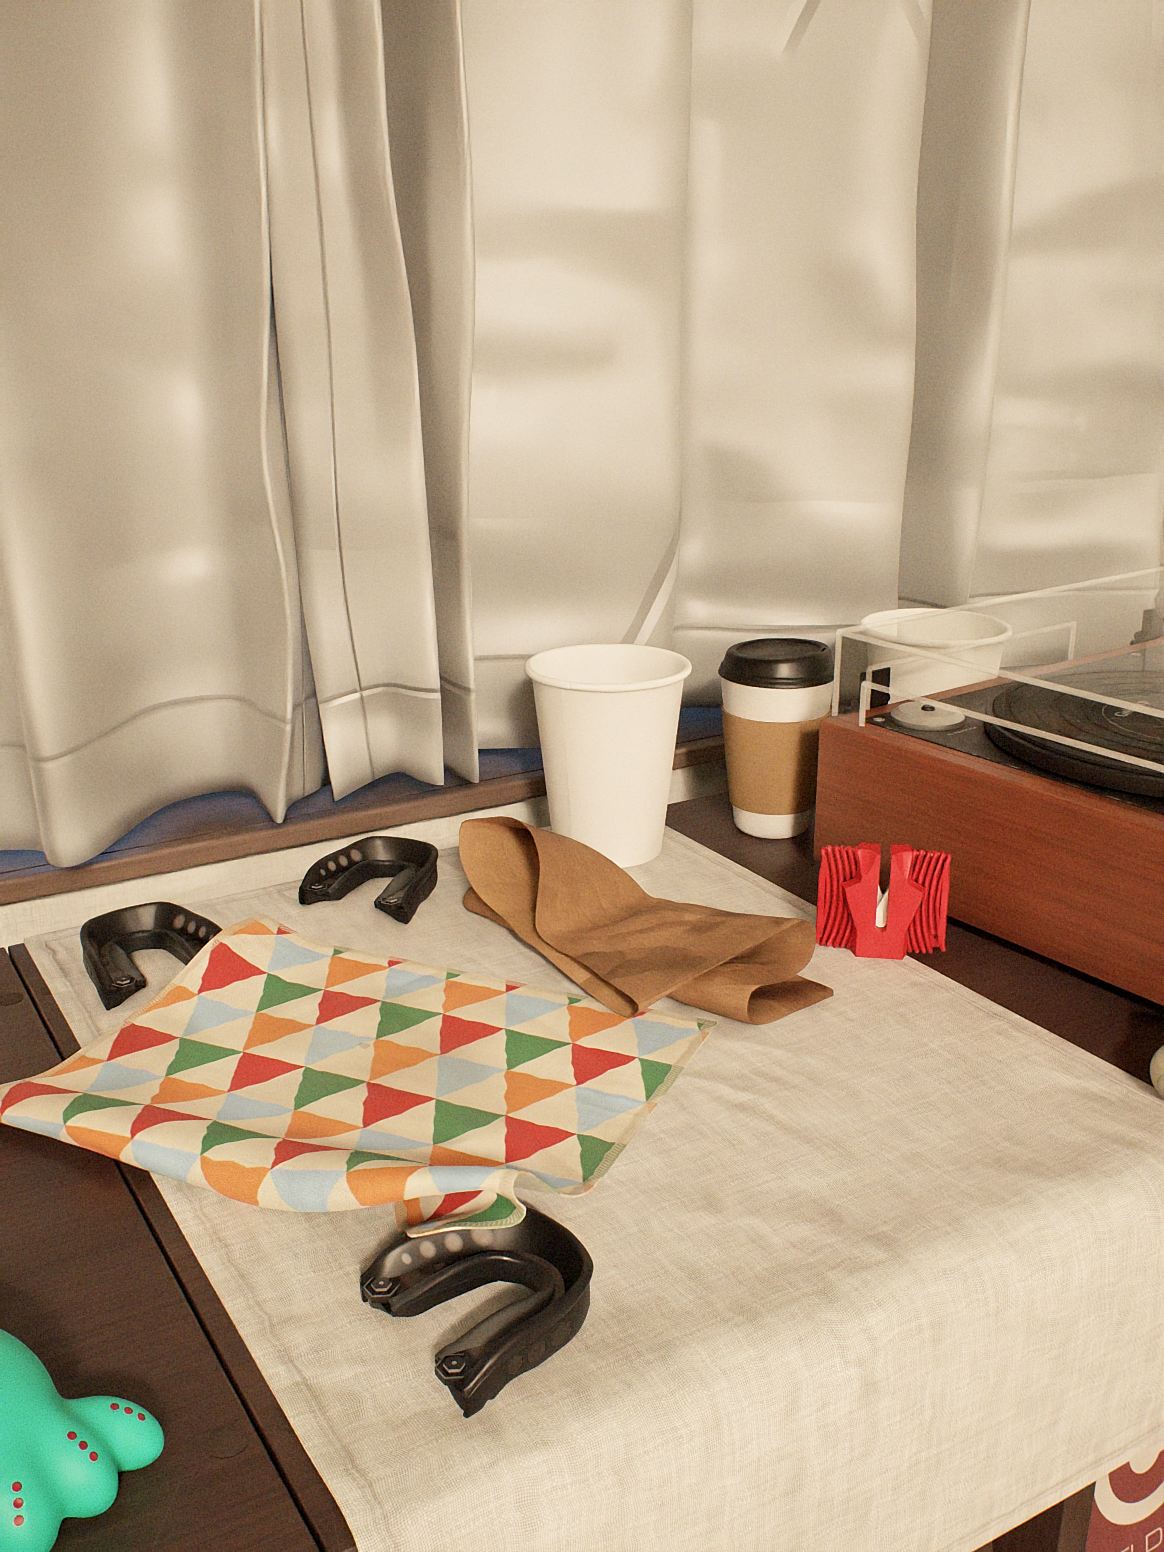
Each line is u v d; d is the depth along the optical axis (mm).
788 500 952
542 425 858
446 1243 463
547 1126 553
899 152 884
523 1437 401
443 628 834
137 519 769
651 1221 498
